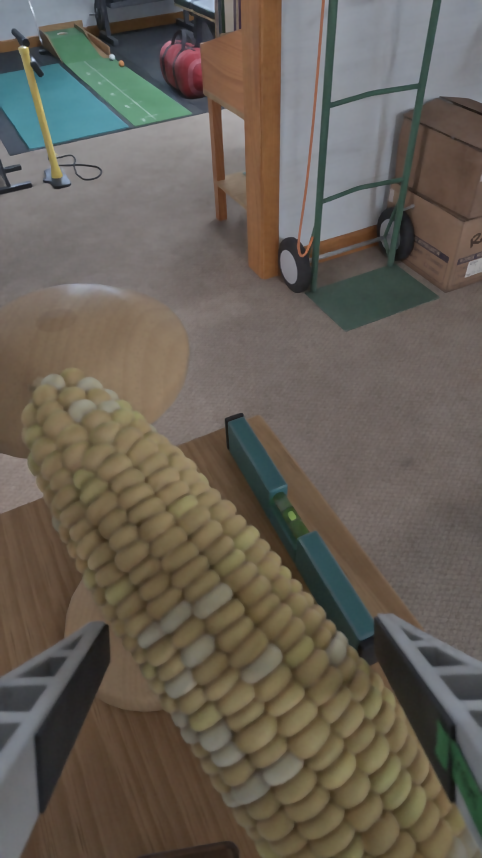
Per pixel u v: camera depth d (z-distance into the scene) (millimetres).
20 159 3159
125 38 4936
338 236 2225
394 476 1511
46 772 97
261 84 1706
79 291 253
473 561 1328
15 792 86
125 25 5093
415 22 1796
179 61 3583
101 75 4174
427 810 120
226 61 1942
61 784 366
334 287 2120
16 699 112
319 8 1641
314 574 423
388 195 2165
